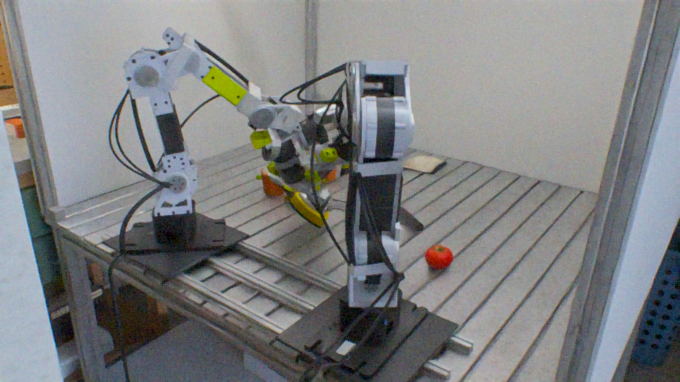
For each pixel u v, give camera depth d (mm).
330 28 1947
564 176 1601
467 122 1736
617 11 1389
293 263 1150
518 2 1529
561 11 1469
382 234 871
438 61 1732
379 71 748
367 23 1848
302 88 897
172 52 1037
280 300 1053
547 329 1015
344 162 1124
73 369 1765
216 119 1758
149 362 1680
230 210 1421
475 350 941
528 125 1619
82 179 1441
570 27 1468
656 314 1948
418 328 951
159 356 1706
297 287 1105
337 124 1119
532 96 1586
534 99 1585
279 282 1137
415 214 1439
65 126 1367
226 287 1102
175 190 1142
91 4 1339
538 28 1518
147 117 1550
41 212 1460
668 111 507
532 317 1028
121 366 1662
